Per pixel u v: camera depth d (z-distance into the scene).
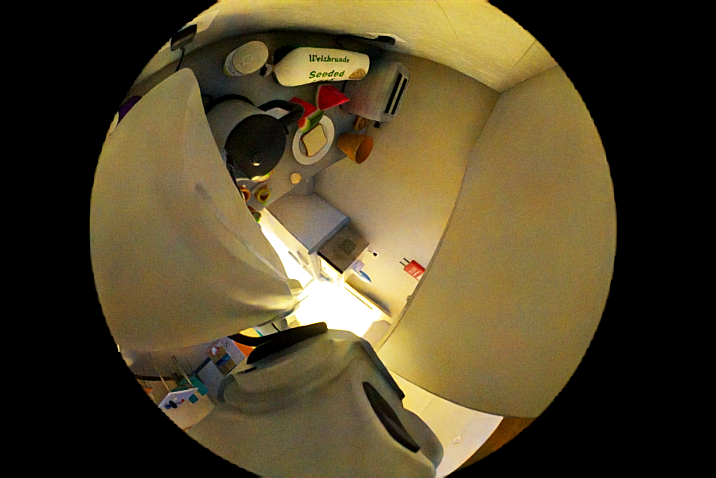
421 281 0.198
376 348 0.150
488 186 0.151
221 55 0.112
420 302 0.149
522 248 0.052
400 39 0.201
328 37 0.247
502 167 0.125
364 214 1.352
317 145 0.574
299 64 0.210
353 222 1.540
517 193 0.077
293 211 1.482
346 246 1.385
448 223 0.264
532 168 0.061
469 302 0.074
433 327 0.091
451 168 0.658
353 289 2.467
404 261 1.396
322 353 0.057
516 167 0.089
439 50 0.187
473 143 0.507
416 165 0.780
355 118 0.660
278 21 0.089
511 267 0.055
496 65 0.094
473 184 0.232
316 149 0.586
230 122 0.163
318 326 0.071
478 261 0.094
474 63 0.154
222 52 0.107
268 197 0.521
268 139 0.214
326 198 1.582
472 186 0.232
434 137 0.616
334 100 0.395
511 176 0.096
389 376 0.061
